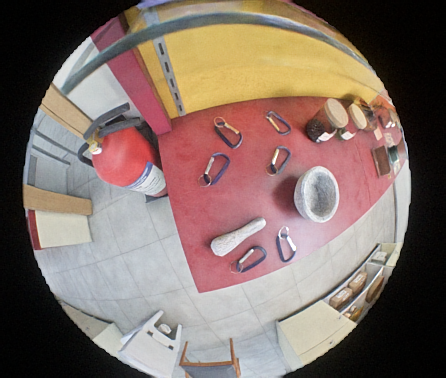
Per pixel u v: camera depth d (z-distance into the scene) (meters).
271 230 0.369
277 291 1.159
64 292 1.046
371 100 0.393
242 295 1.162
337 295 0.955
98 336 0.581
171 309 1.136
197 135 0.403
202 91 0.338
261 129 0.405
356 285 0.859
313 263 1.188
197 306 1.146
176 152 0.397
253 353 1.011
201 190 0.383
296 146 0.399
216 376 0.550
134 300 1.138
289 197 0.380
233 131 0.396
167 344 0.721
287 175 0.387
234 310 1.137
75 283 1.114
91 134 0.228
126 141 0.298
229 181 0.386
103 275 1.167
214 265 0.358
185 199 0.381
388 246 0.850
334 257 1.185
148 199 0.661
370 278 0.844
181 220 0.374
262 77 0.323
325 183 0.337
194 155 0.395
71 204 0.938
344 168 0.391
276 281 1.175
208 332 1.092
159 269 1.198
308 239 0.363
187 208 0.378
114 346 0.669
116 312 1.094
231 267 0.357
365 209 0.370
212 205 0.378
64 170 1.280
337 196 0.299
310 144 0.400
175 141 0.401
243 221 0.373
